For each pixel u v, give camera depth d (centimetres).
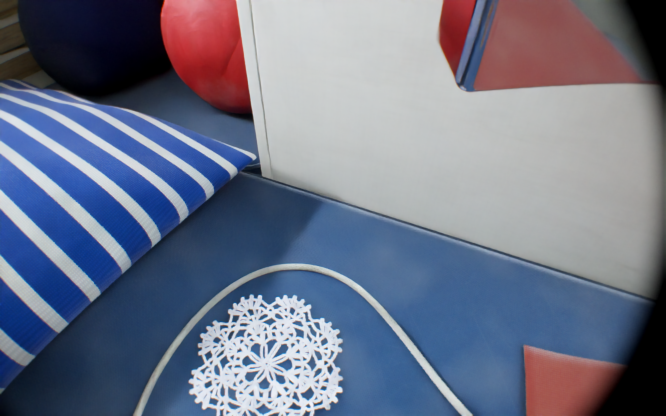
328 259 29.0
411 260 28.5
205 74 41.5
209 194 29.4
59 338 24.2
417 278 27.1
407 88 24.8
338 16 24.0
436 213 30.7
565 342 21.7
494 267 27.3
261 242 30.9
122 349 23.6
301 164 35.4
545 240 26.6
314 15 24.8
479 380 20.6
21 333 18.3
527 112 21.5
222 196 36.0
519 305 24.4
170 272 28.8
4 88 41.2
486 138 24.1
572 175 22.4
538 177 23.8
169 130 32.1
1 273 19.0
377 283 27.0
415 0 20.8
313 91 29.1
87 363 22.7
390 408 19.9
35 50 49.5
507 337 22.6
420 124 26.1
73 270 21.4
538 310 23.9
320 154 33.2
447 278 26.9
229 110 46.6
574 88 19.1
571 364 20.3
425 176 28.9
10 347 17.7
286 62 28.6
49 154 25.3
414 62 23.4
